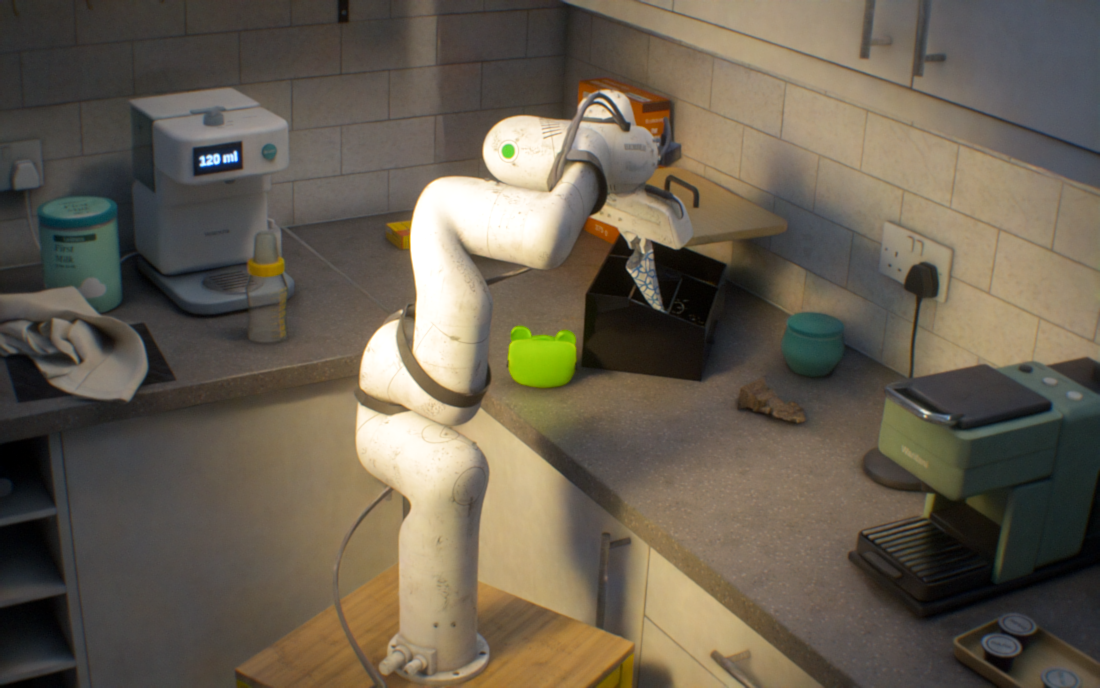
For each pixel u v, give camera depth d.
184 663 2.374
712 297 2.382
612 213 2.143
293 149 2.774
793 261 2.491
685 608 1.889
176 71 2.599
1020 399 1.638
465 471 1.676
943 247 2.166
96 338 2.225
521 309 2.485
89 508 2.186
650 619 1.975
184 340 2.304
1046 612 1.679
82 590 2.228
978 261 2.120
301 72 2.725
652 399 2.180
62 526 2.172
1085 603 1.698
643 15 2.209
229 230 2.494
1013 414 1.611
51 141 2.525
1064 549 1.730
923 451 1.635
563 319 2.452
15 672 2.223
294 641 1.842
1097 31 1.490
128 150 2.605
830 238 2.399
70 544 2.190
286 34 2.682
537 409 2.133
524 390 2.190
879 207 2.285
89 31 2.489
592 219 2.849
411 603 1.756
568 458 2.006
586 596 2.111
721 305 2.475
